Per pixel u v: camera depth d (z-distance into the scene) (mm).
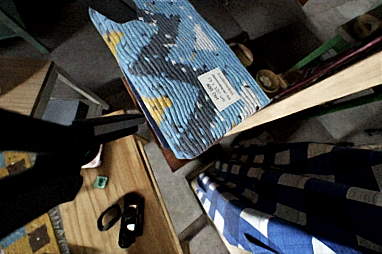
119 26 229
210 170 815
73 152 53
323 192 168
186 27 262
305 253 122
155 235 424
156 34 242
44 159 52
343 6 2559
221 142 1157
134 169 473
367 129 1539
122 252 396
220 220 252
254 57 845
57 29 1206
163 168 998
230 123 215
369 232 125
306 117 1258
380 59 151
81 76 1107
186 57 238
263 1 2051
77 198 416
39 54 1099
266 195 252
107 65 1186
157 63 219
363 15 794
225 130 210
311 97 230
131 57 217
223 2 1838
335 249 106
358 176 181
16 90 481
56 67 565
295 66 1132
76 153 54
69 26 1240
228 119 217
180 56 235
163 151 550
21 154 855
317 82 215
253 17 1861
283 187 224
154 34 240
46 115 744
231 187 360
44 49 1073
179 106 204
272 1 2103
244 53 768
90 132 63
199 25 270
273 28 1868
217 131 206
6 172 812
